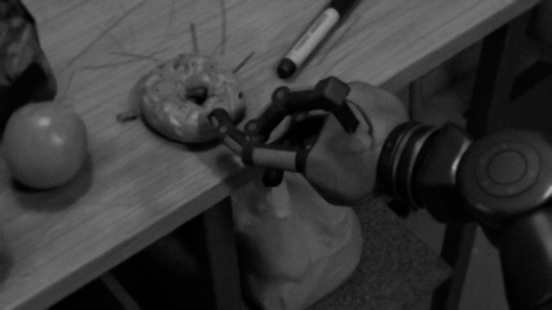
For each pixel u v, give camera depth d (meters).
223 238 0.896
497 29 1.011
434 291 1.452
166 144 0.821
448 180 0.638
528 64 2.046
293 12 0.921
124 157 0.814
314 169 0.698
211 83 0.833
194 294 1.350
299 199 1.195
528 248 0.583
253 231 1.183
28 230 0.769
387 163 0.674
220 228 0.881
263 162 0.729
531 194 0.601
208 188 0.791
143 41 0.902
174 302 1.342
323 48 0.889
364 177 0.689
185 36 0.905
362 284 1.351
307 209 1.202
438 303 1.461
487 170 0.623
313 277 1.280
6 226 0.772
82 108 0.851
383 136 0.684
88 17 0.925
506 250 0.594
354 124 0.687
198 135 0.804
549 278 0.566
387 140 0.682
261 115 0.748
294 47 0.868
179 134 0.804
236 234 1.206
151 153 0.815
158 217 0.773
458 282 1.406
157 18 0.921
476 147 0.637
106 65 0.883
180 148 0.818
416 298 1.339
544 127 1.930
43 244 0.760
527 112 1.956
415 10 0.917
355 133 0.689
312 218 1.213
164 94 0.823
